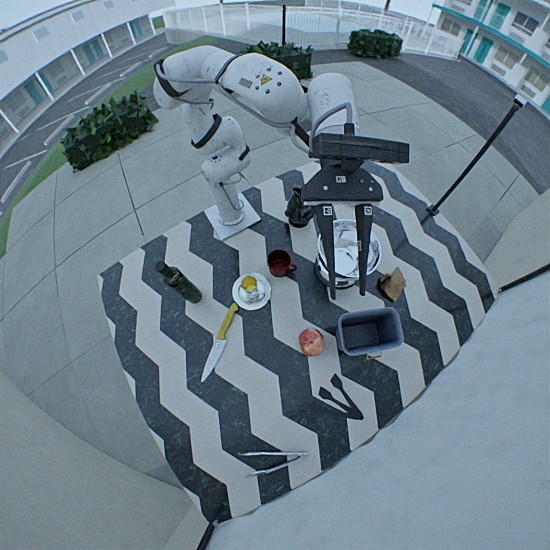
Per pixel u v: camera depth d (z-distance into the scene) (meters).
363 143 0.218
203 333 0.770
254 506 0.543
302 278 0.851
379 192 0.300
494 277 1.291
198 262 0.874
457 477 0.265
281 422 0.662
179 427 0.644
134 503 0.812
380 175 1.074
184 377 0.710
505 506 0.139
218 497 0.552
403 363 0.729
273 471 0.596
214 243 0.906
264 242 0.907
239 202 0.887
